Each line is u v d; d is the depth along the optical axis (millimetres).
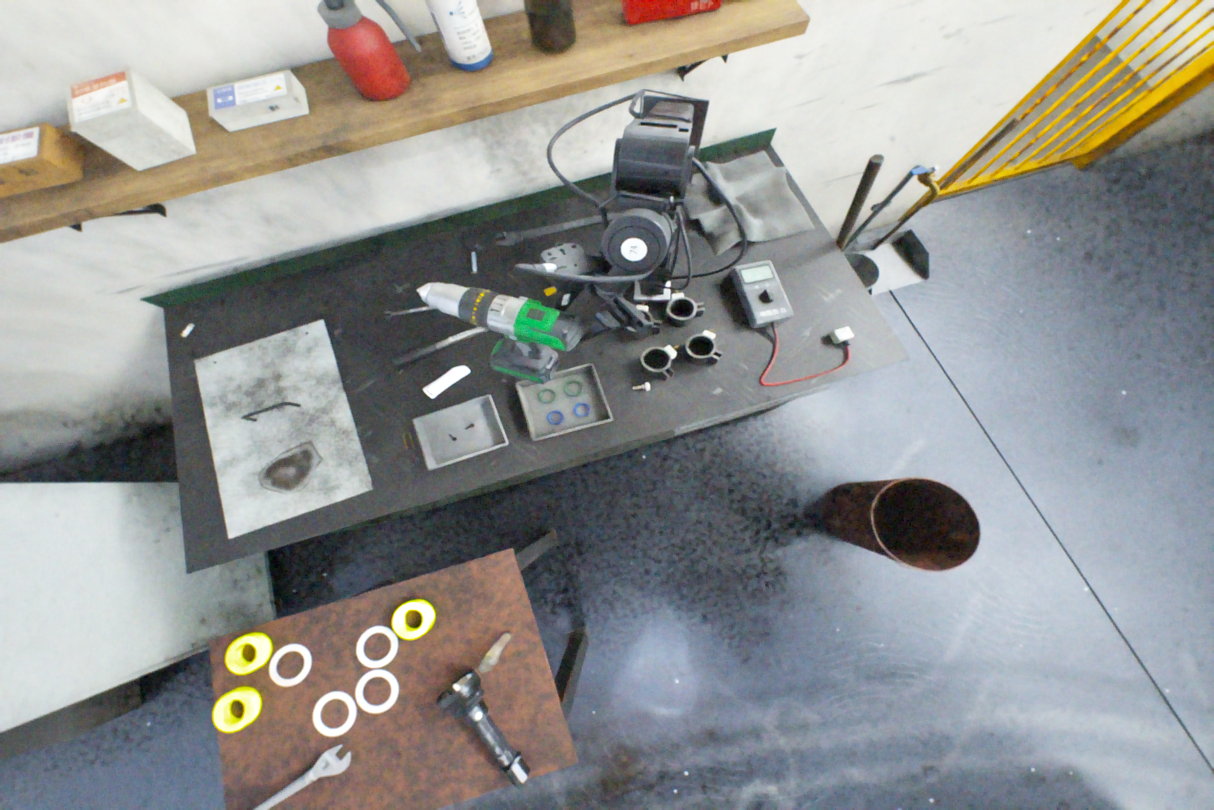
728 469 1630
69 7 523
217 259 972
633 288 982
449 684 924
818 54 910
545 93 625
